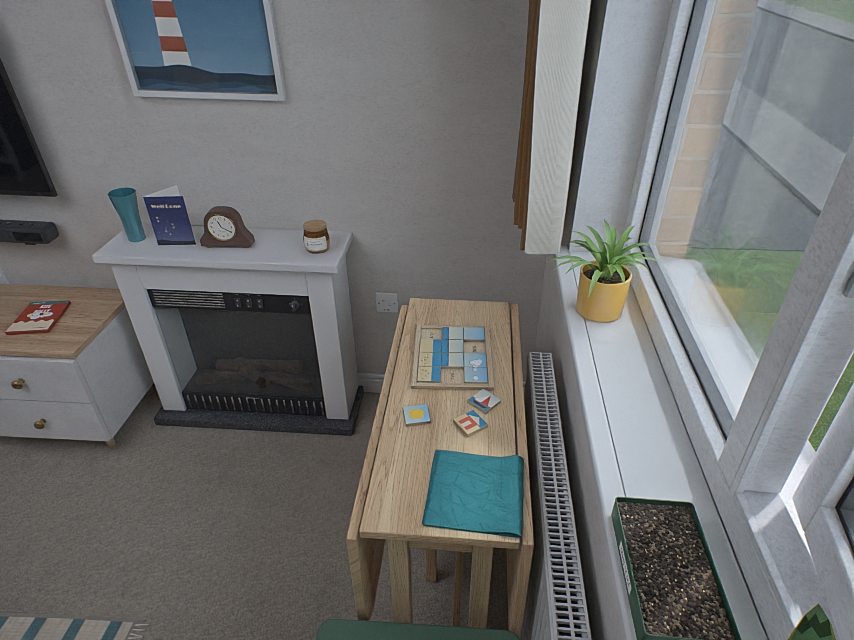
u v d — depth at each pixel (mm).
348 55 1762
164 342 2189
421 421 1316
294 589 1787
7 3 1771
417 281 2195
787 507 899
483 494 1156
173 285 2021
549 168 1398
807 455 998
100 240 2213
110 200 1937
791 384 715
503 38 1700
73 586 1808
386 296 2235
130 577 1828
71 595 1785
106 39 1801
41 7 1768
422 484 1182
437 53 1738
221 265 1921
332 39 1741
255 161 1979
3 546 1926
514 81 1764
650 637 698
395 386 1429
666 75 1258
